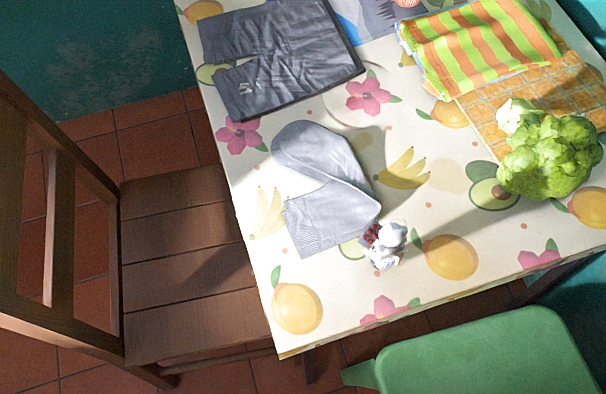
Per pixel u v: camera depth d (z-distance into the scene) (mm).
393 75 965
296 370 1433
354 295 772
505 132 889
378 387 1029
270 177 874
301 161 881
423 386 1003
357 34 1015
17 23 1493
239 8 1068
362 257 799
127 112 1884
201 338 1047
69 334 857
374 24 1025
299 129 913
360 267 792
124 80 1796
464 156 875
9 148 833
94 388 1439
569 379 998
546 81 935
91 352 957
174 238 1153
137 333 1059
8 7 1444
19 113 888
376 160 880
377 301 766
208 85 976
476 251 795
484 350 1029
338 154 874
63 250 922
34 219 1696
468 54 948
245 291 1088
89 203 1713
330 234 815
